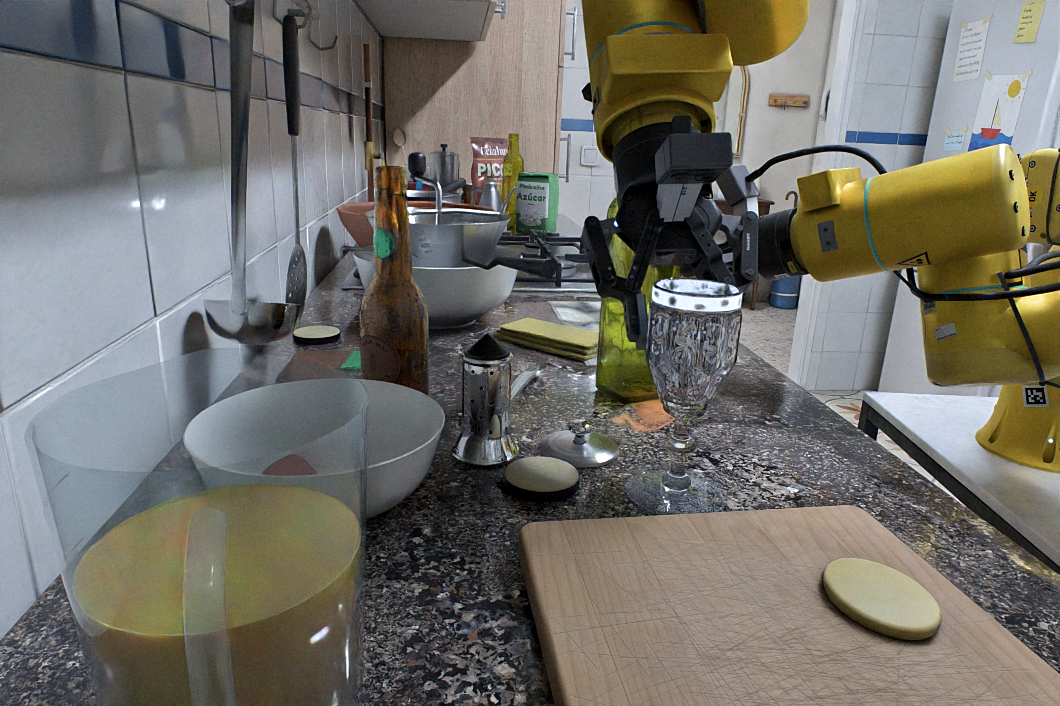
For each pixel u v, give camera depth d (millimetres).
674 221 536
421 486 528
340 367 778
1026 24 2401
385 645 363
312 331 881
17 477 381
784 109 5025
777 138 5117
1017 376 677
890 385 3155
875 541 436
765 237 763
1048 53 2313
